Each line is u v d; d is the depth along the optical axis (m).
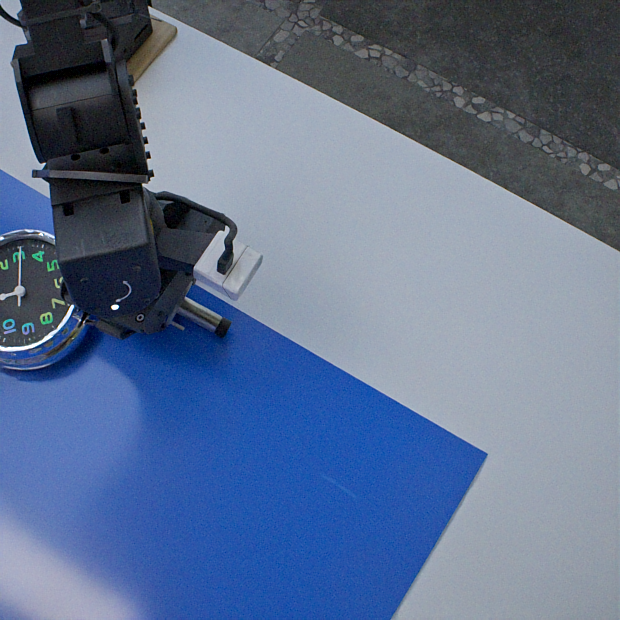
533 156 1.812
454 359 0.840
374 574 0.770
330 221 0.887
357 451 0.807
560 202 1.778
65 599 0.759
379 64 1.887
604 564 0.776
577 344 0.846
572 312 0.857
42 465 0.799
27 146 0.914
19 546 0.774
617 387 0.832
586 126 1.839
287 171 0.906
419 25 1.921
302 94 0.937
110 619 0.754
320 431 0.813
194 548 0.776
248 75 0.945
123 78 0.634
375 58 1.892
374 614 0.758
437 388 0.830
